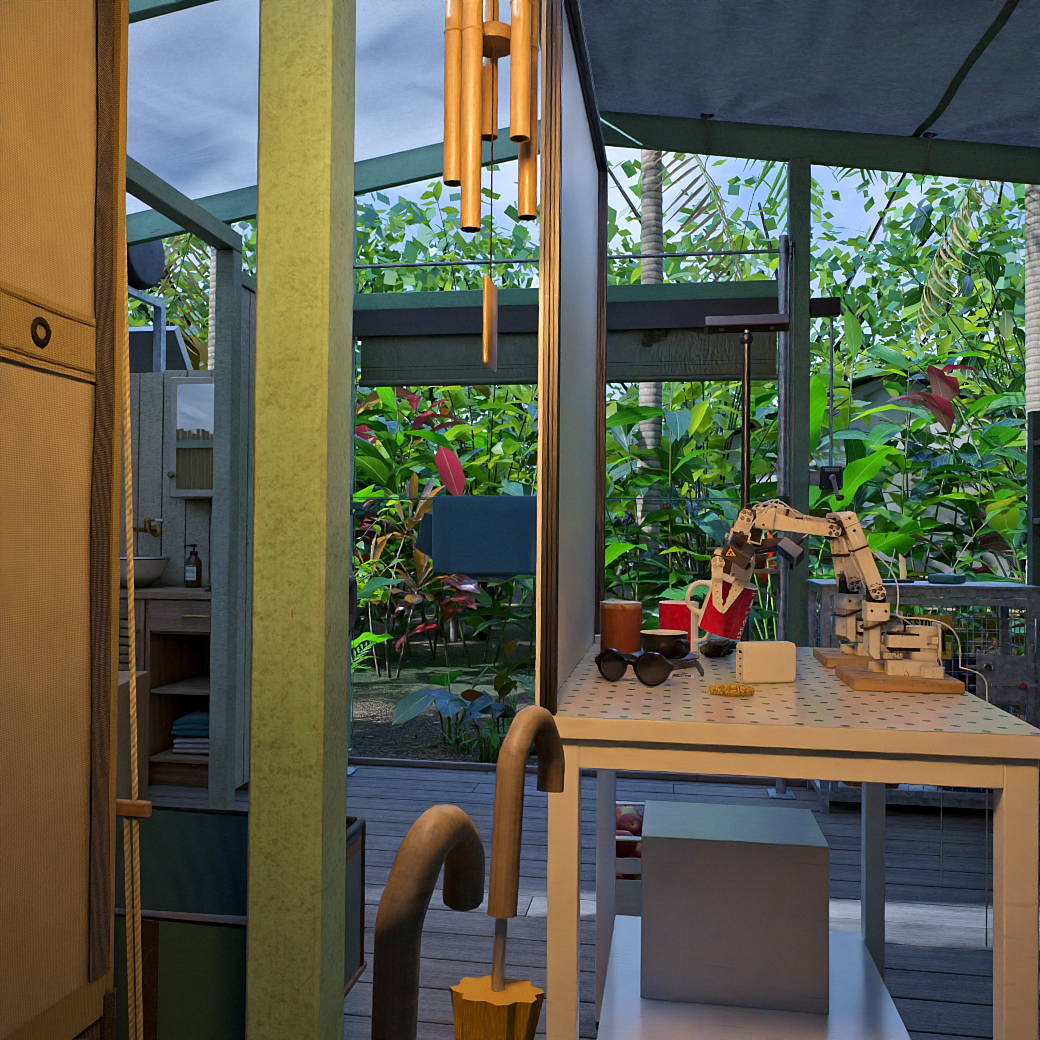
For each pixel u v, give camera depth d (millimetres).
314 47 1058
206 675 4199
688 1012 1577
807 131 3968
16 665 858
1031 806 1085
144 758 3440
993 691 3404
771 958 1589
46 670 898
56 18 902
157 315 5176
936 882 2815
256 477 1061
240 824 1788
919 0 2892
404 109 3833
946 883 2808
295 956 1044
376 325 4232
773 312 3952
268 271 1062
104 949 975
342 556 1105
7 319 833
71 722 933
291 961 1044
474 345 4200
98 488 970
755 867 1595
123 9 997
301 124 1059
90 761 961
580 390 1654
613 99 3964
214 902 1794
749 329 1923
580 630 1684
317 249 1053
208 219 3132
